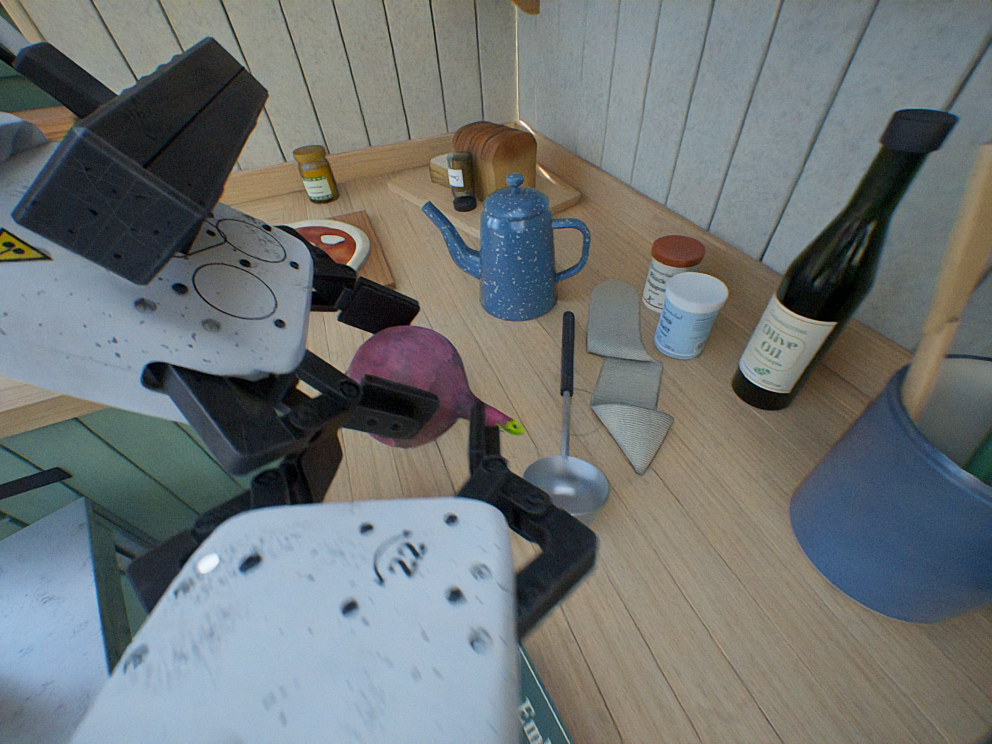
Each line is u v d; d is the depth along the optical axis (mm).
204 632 101
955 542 228
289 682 89
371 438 439
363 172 965
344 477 408
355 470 413
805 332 359
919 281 382
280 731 81
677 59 551
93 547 559
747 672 282
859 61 373
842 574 300
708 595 317
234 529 132
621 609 313
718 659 288
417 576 112
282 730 81
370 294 236
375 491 395
